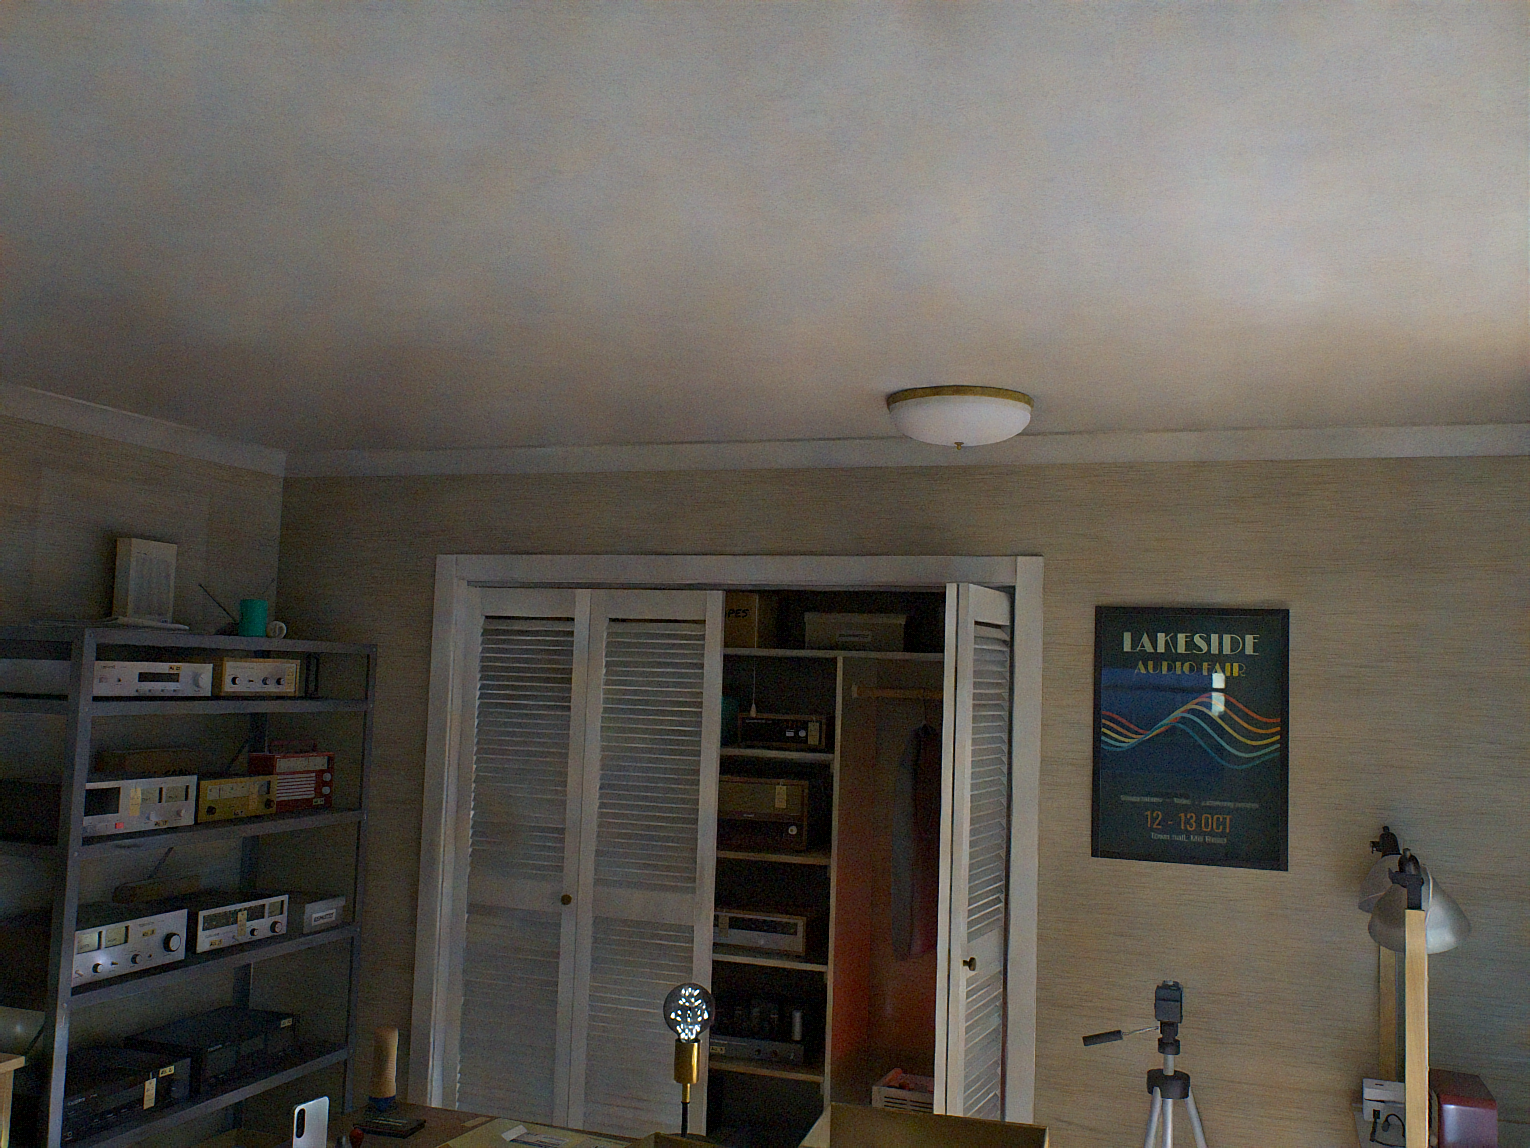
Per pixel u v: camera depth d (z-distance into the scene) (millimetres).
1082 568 3902
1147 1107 3724
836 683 4938
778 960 4455
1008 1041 3840
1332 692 3662
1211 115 1716
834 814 4435
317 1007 4591
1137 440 3851
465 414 3919
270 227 2287
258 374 3467
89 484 4024
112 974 3555
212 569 4496
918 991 4750
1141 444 3856
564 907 4382
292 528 4787
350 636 4673
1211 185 1953
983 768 3752
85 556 4012
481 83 1695
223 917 3987
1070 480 3933
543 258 2407
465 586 4590
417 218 2215
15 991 3416
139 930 3642
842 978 4488
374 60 1640
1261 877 3680
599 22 1525
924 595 4861
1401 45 1515
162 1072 3704
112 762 3997
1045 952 3845
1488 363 2925
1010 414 3358
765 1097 4893
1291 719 3690
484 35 1566
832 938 4403
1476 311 2538
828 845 4789
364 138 1885
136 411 4051
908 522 4077
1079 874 3833
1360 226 2102
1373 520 3666
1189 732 3763
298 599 4754
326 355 3226
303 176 2041
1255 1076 3644
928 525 4057
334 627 4697
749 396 3533
